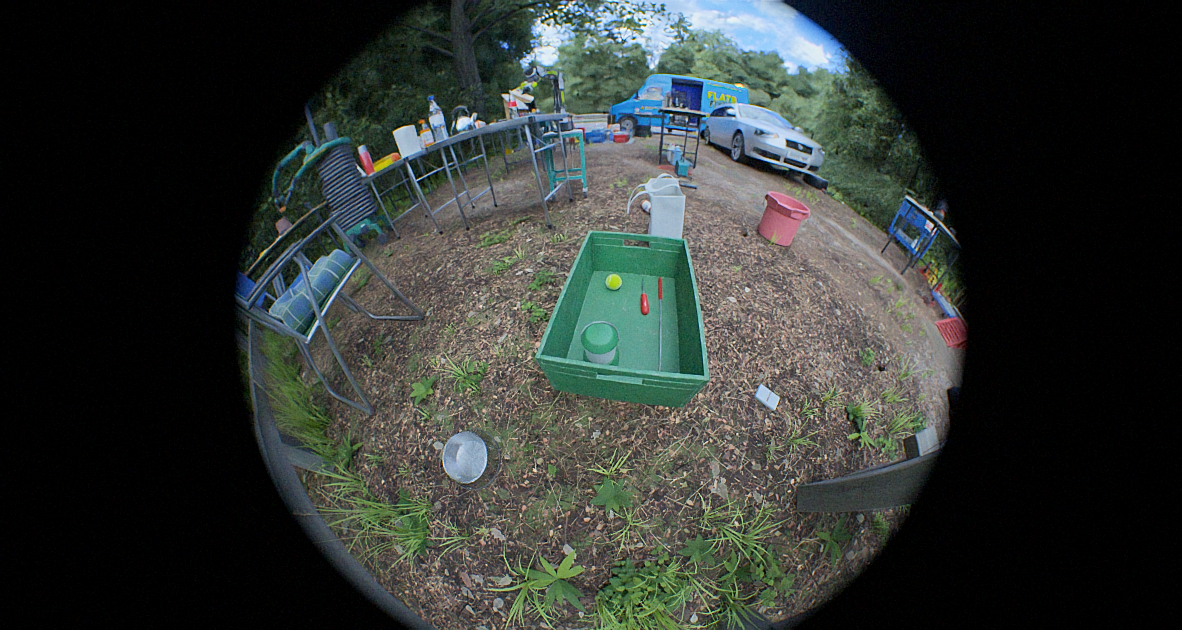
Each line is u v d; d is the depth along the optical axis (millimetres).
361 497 325
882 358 592
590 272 937
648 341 748
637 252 888
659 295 871
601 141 4493
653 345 736
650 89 6337
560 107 1159
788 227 1090
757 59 16395
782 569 231
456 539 330
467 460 500
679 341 729
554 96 1102
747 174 2690
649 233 1076
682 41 18288
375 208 1444
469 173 3315
